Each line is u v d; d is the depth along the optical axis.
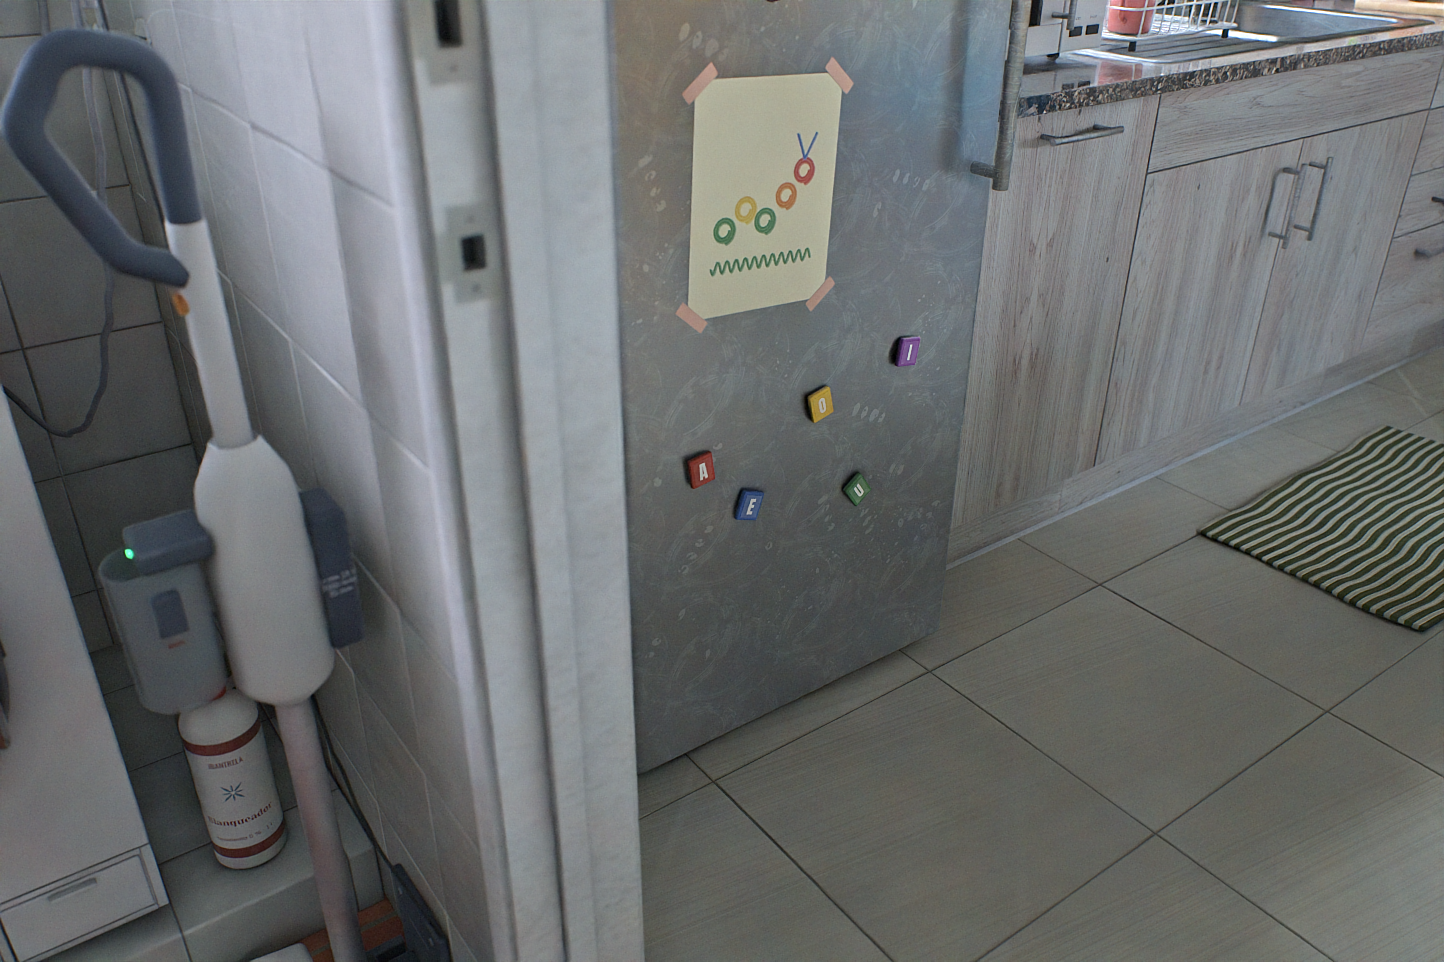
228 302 1.297
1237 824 1.660
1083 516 2.423
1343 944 1.479
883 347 1.623
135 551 0.959
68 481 1.720
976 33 1.491
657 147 1.276
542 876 1.023
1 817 1.213
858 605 1.827
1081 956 1.462
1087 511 2.441
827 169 1.431
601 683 0.971
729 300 1.422
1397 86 2.405
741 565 1.628
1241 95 2.086
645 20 1.206
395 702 1.180
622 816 1.055
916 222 1.563
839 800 1.698
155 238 1.563
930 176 1.544
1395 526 2.381
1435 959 1.459
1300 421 2.830
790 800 1.698
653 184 1.292
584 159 0.767
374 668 1.215
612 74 1.210
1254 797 1.707
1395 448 2.690
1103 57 2.021
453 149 0.711
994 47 1.520
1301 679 1.950
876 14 1.383
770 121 1.351
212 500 0.976
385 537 1.034
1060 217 1.917
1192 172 2.091
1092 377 2.161
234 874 1.443
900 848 1.617
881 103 1.443
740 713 1.758
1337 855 1.610
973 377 1.949
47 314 1.615
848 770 1.753
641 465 1.445
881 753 1.787
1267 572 2.239
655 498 1.481
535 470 0.831
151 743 1.652
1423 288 2.877
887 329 1.613
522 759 0.952
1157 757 1.782
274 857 1.467
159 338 1.716
